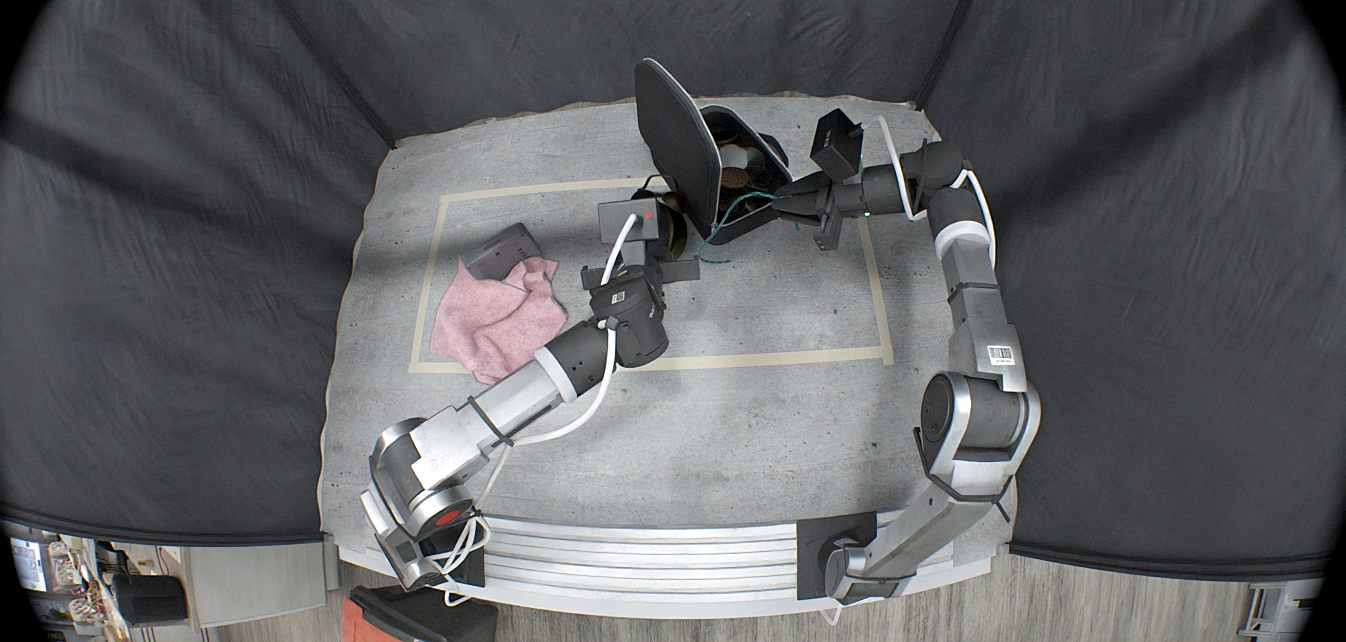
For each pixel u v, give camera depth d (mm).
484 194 879
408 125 934
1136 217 330
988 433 269
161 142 300
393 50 696
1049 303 542
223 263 483
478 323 753
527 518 649
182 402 374
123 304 263
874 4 656
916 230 776
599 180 862
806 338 723
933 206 375
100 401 204
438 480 311
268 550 1007
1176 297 273
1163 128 246
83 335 180
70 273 154
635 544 595
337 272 797
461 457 325
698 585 567
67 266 146
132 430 258
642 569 581
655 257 544
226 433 464
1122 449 348
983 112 649
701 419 692
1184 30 158
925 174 375
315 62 636
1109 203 374
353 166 836
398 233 869
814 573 550
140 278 294
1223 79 129
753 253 782
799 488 642
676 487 658
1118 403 365
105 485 181
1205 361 218
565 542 601
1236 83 112
